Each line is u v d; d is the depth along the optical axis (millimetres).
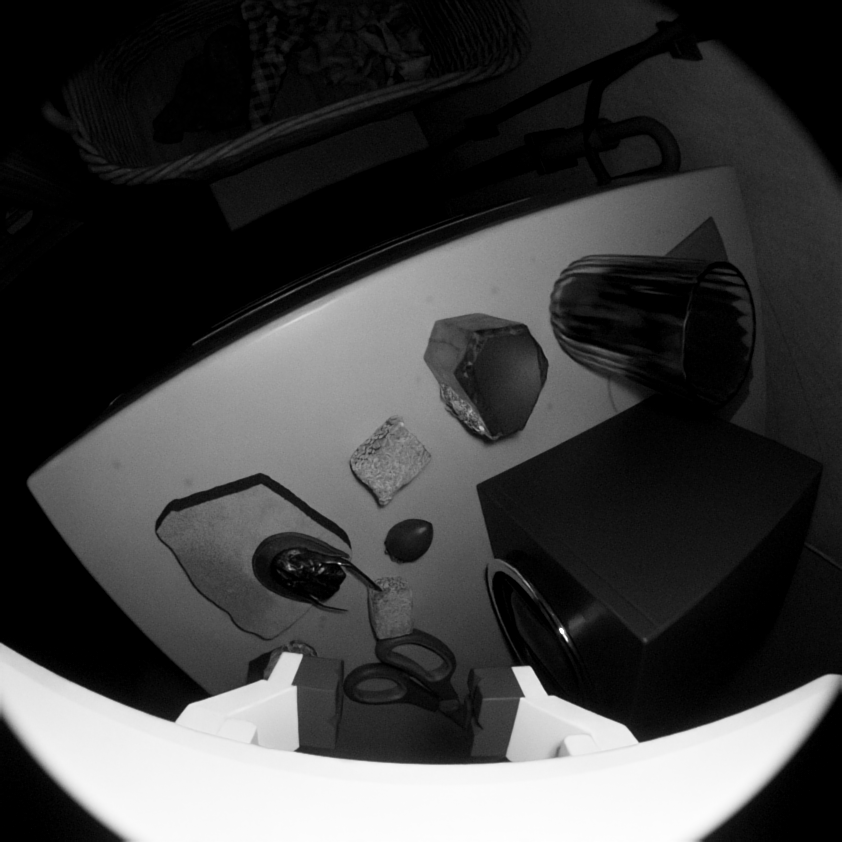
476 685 90
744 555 139
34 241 501
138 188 767
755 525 148
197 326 925
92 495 185
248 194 521
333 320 202
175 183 382
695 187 245
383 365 217
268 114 459
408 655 285
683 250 246
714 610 143
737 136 282
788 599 478
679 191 241
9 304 719
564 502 211
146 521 200
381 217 983
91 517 188
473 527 265
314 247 959
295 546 216
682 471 199
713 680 187
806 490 151
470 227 290
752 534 145
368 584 250
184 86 390
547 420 259
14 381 780
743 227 273
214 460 203
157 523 197
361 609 259
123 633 1080
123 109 364
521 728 78
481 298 222
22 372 784
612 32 318
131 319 864
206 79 397
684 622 133
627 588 151
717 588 136
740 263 283
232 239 889
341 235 969
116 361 879
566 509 206
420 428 233
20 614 925
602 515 193
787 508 146
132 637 1094
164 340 908
